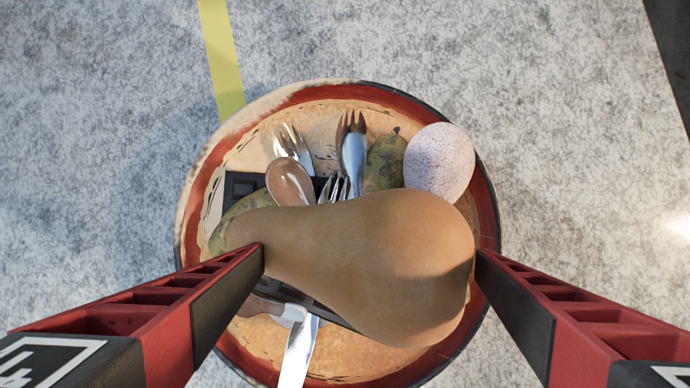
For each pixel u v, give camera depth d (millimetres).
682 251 331
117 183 372
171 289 95
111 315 82
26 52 393
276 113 326
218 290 103
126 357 66
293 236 143
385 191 143
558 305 88
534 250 339
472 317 290
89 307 84
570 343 77
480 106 356
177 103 376
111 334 83
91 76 385
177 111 375
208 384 347
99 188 373
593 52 354
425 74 362
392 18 370
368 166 295
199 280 105
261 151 332
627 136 344
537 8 361
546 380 85
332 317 261
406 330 121
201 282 100
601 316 87
